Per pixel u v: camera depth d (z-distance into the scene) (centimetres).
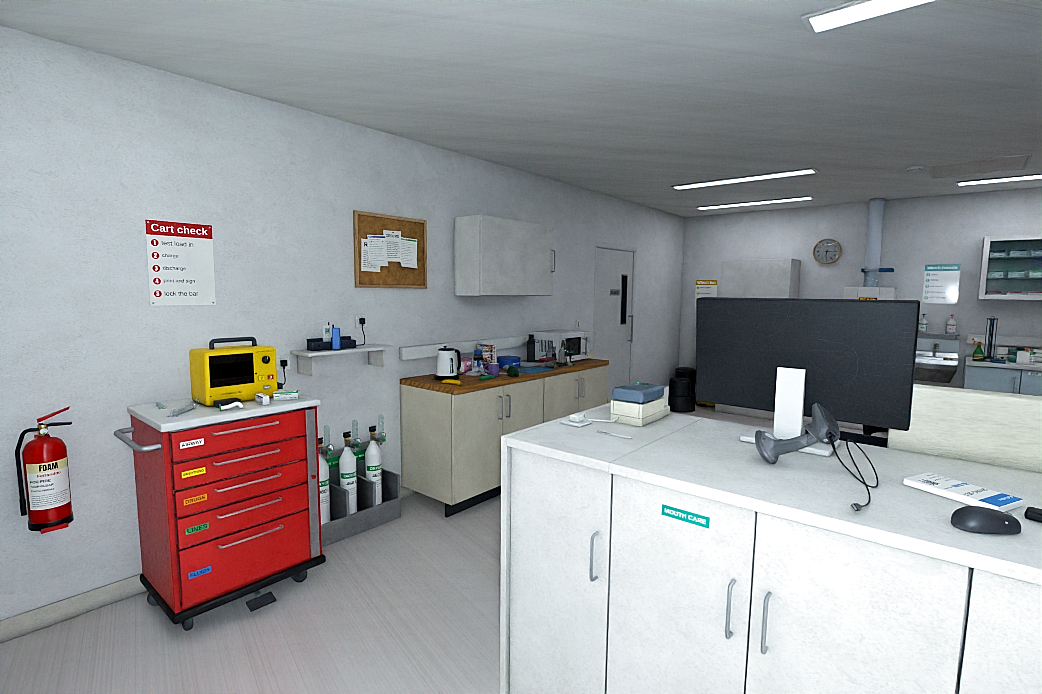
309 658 216.1
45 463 217.2
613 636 153.7
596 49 228.3
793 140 360.3
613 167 444.6
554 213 501.5
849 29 207.9
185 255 265.9
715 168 444.1
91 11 198.5
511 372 386.9
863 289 576.6
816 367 159.2
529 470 170.3
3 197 213.6
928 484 127.6
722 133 346.6
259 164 290.6
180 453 216.2
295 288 311.9
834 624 115.2
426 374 394.7
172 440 213.6
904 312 142.5
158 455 218.2
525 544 173.9
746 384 173.9
